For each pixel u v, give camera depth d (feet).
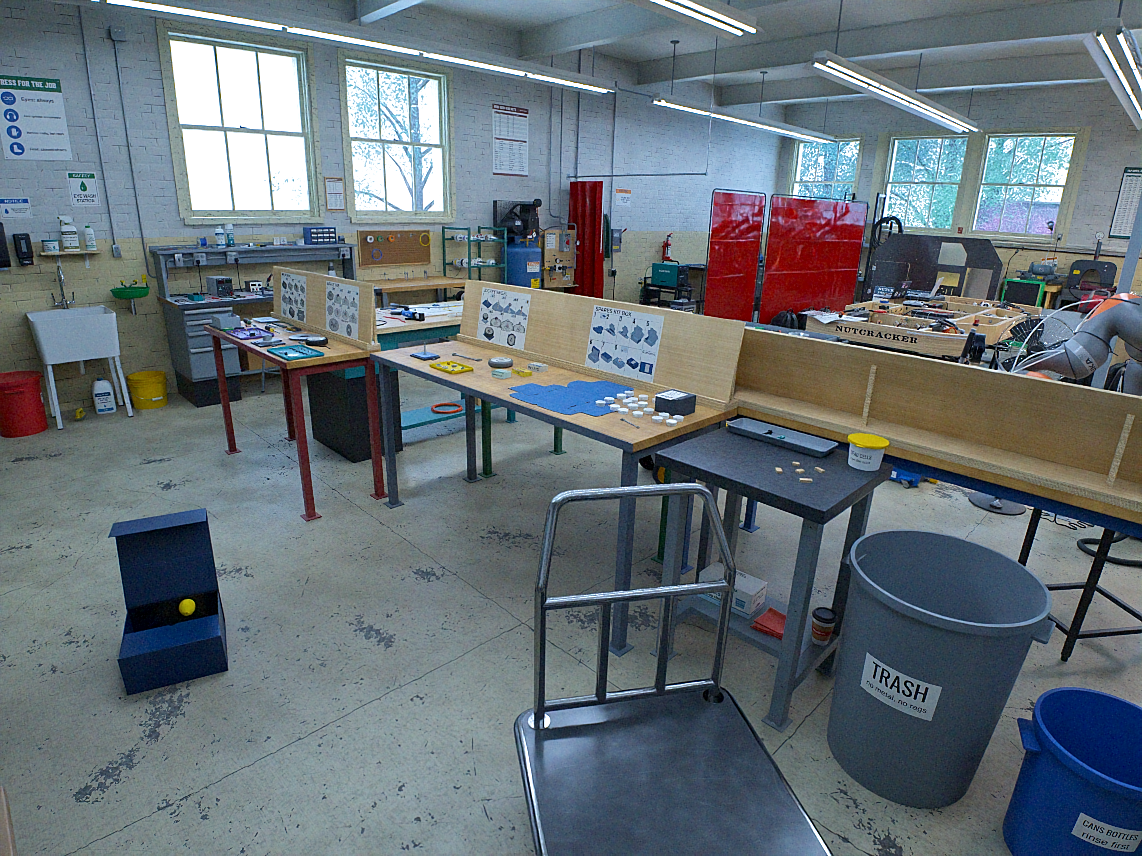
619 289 31.987
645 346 9.328
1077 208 29.187
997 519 12.186
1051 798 5.093
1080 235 29.341
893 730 5.882
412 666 7.903
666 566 7.784
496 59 19.462
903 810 6.019
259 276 19.985
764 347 8.461
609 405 8.548
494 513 11.998
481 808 6.002
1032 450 6.732
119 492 12.358
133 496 12.210
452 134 23.345
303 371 10.828
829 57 17.646
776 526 11.756
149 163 17.110
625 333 9.580
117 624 8.427
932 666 5.480
